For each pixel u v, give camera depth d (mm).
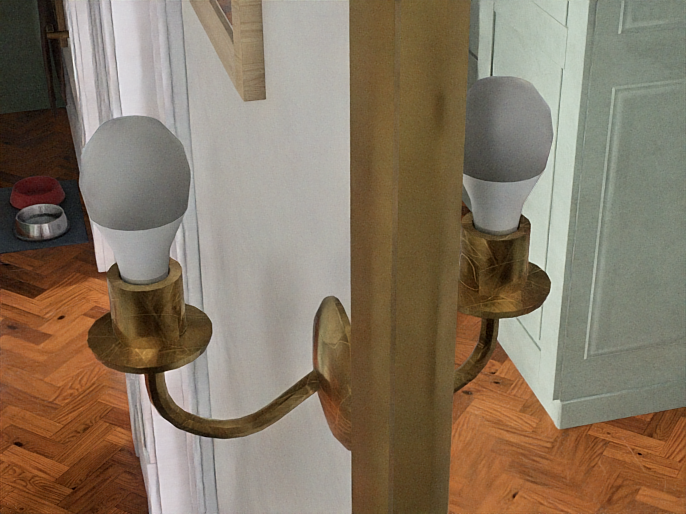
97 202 655
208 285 1387
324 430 859
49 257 3974
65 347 3526
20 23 4844
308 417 910
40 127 4866
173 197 659
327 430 849
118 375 3406
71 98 4572
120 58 2260
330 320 750
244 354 1187
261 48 883
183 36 1298
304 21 748
